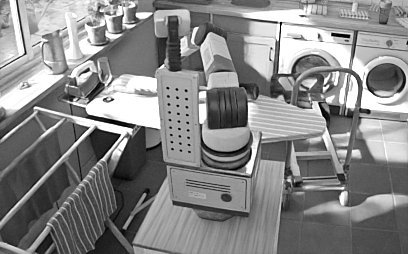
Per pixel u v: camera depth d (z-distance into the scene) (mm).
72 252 982
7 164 1495
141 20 2471
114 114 1538
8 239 1027
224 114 973
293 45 3048
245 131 1014
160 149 2573
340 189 2161
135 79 1845
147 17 2548
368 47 2987
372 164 2632
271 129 1569
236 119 986
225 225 1049
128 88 1711
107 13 2235
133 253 1579
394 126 3123
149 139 2521
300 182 2052
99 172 1157
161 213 1060
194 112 914
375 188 2392
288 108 1740
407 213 2180
